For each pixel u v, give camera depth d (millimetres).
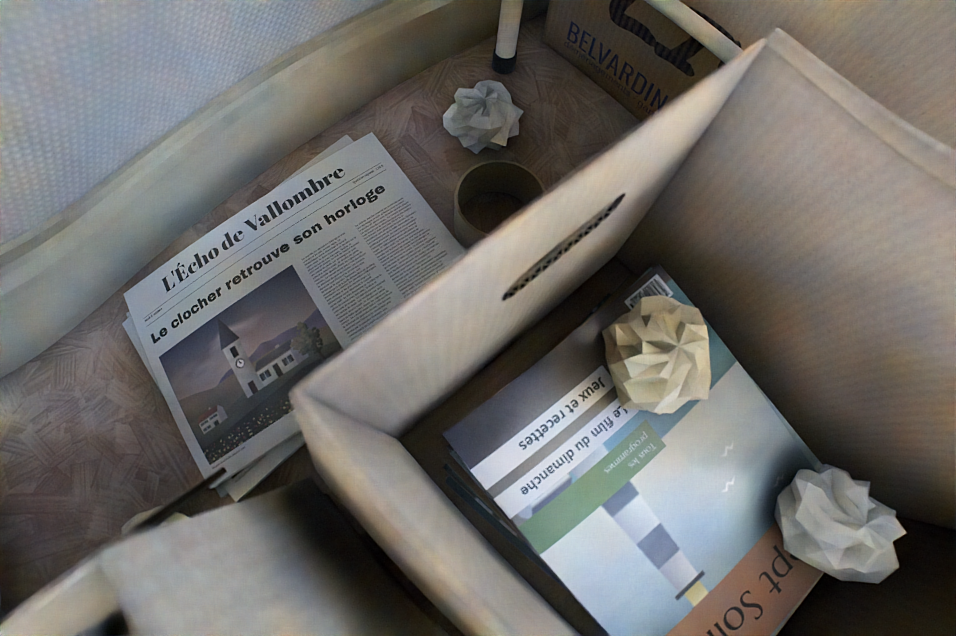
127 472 365
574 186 161
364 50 422
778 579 290
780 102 205
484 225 453
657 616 282
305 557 181
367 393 186
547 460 316
